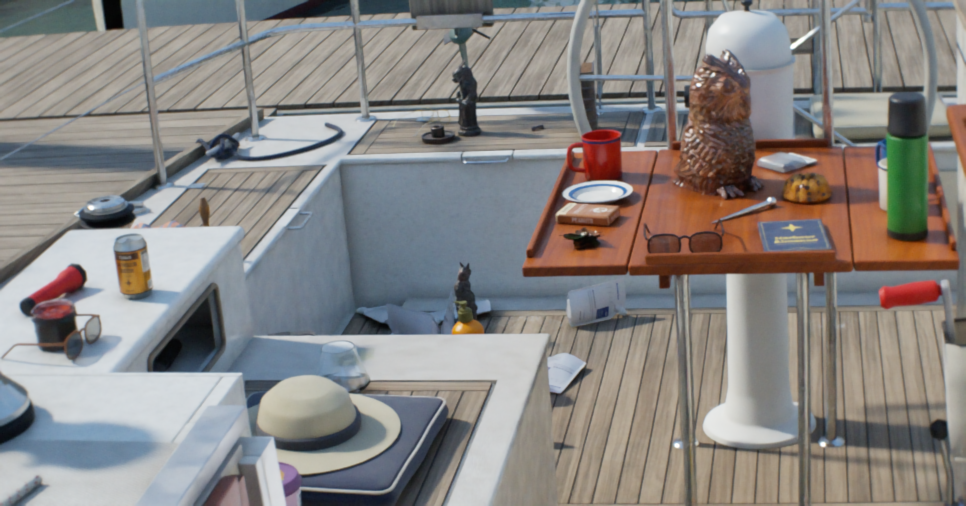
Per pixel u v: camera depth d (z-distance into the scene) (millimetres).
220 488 1538
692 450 3307
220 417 1631
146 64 4752
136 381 1782
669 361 4518
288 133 5310
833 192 3418
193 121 8485
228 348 3567
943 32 9124
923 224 3113
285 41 10113
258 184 4819
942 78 8188
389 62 9350
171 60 9901
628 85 8460
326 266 4857
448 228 5022
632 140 4936
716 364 4474
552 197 3469
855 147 3701
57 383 1792
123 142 8222
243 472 1611
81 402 1740
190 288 3322
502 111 5352
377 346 3621
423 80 8890
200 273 3388
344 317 5019
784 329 3989
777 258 3065
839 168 3565
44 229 7003
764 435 4007
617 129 5058
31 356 3026
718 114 3393
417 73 9050
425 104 8534
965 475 3223
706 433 4089
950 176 4710
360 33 5294
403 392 3387
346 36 10096
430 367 3493
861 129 4740
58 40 10818
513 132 5112
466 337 3630
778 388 4017
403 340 3641
